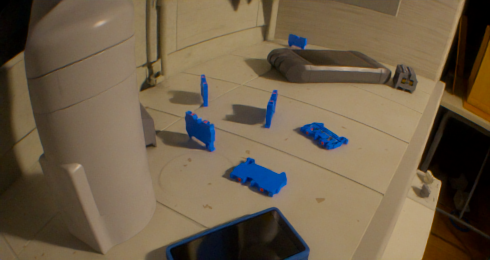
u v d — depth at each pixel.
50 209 0.272
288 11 0.650
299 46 0.657
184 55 0.493
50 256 0.238
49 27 0.102
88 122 0.164
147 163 0.253
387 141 0.423
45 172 0.193
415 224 0.620
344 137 0.396
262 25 0.644
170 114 0.405
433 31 0.583
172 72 0.495
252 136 0.383
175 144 0.357
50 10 0.101
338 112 0.456
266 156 0.360
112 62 0.149
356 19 0.626
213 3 0.447
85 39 0.118
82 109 0.154
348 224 0.310
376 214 0.326
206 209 0.298
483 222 1.688
